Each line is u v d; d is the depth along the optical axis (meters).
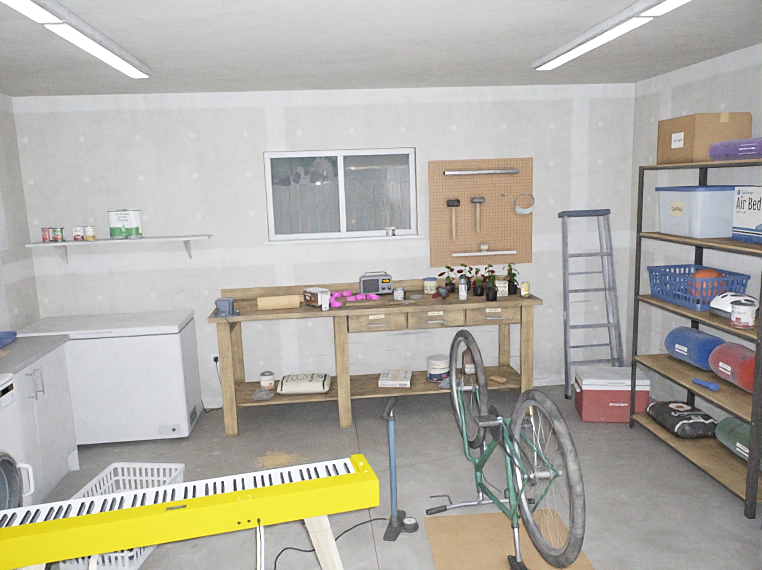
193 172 4.607
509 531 3.048
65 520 1.893
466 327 5.021
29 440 3.279
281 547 2.988
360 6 2.462
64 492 3.617
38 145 4.469
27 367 3.298
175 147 4.565
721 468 3.419
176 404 4.219
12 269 4.285
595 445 3.990
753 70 3.524
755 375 2.984
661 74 4.440
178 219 4.653
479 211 4.805
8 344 3.558
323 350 4.935
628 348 5.140
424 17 2.662
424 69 3.902
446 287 4.423
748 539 2.918
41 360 3.465
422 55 3.465
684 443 3.750
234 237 4.717
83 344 4.089
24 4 2.100
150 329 4.112
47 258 4.607
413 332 4.983
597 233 4.997
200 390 4.749
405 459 3.887
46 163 4.495
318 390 4.501
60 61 3.282
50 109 4.437
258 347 4.878
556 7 2.579
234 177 4.642
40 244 4.354
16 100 4.404
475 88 4.708
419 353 5.018
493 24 2.826
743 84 3.612
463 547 2.929
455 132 4.749
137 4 2.330
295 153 4.715
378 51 3.318
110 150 4.523
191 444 4.233
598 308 5.106
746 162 2.974
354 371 4.989
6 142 4.292
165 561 2.909
